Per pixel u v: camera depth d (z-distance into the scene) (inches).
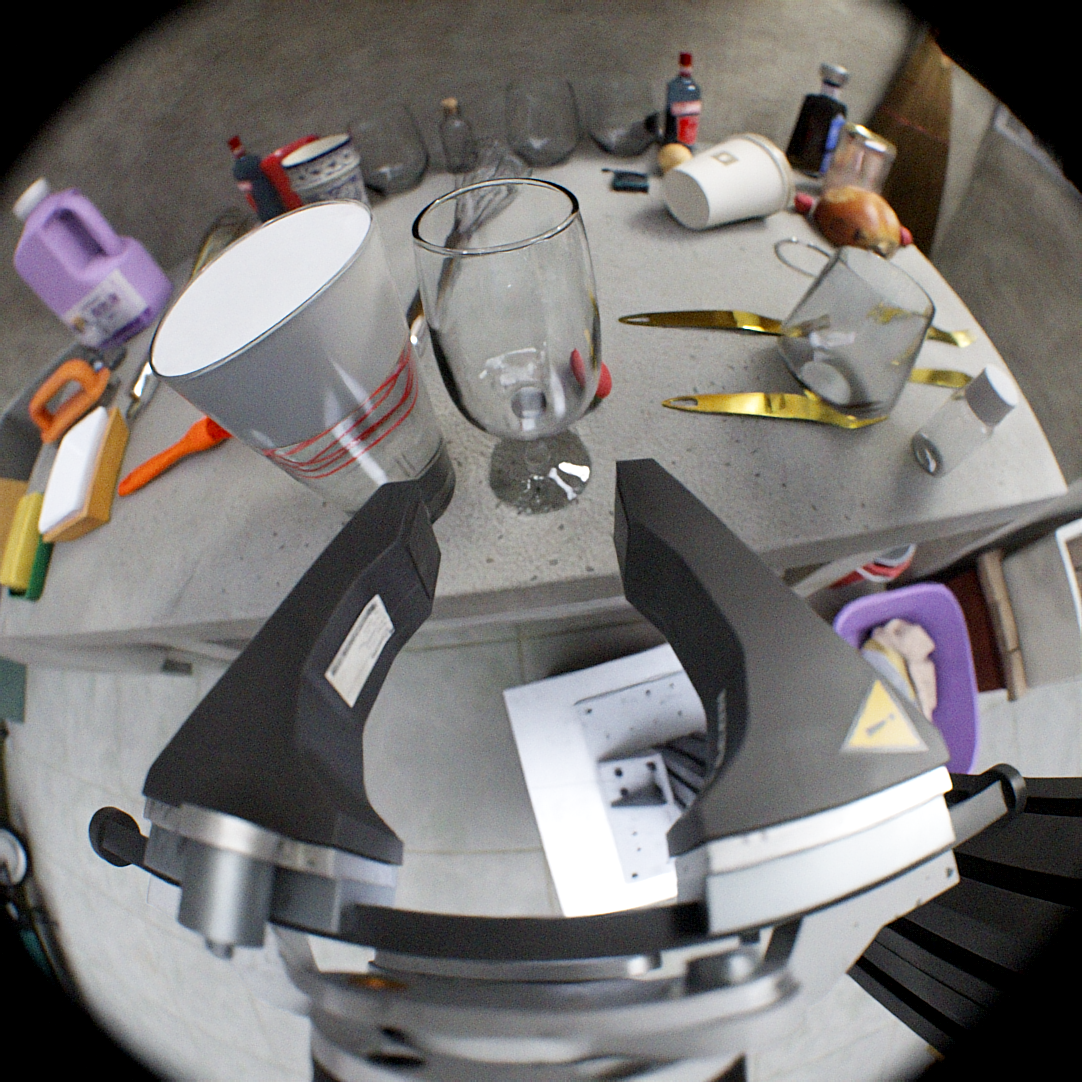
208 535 10.06
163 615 9.37
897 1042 15.44
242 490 10.42
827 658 2.24
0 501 17.17
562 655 38.97
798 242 12.34
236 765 2.03
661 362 10.53
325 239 4.08
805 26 7.92
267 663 2.57
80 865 30.55
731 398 9.79
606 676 20.23
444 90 13.28
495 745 36.65
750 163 10.11
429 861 33.11
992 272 15.57
